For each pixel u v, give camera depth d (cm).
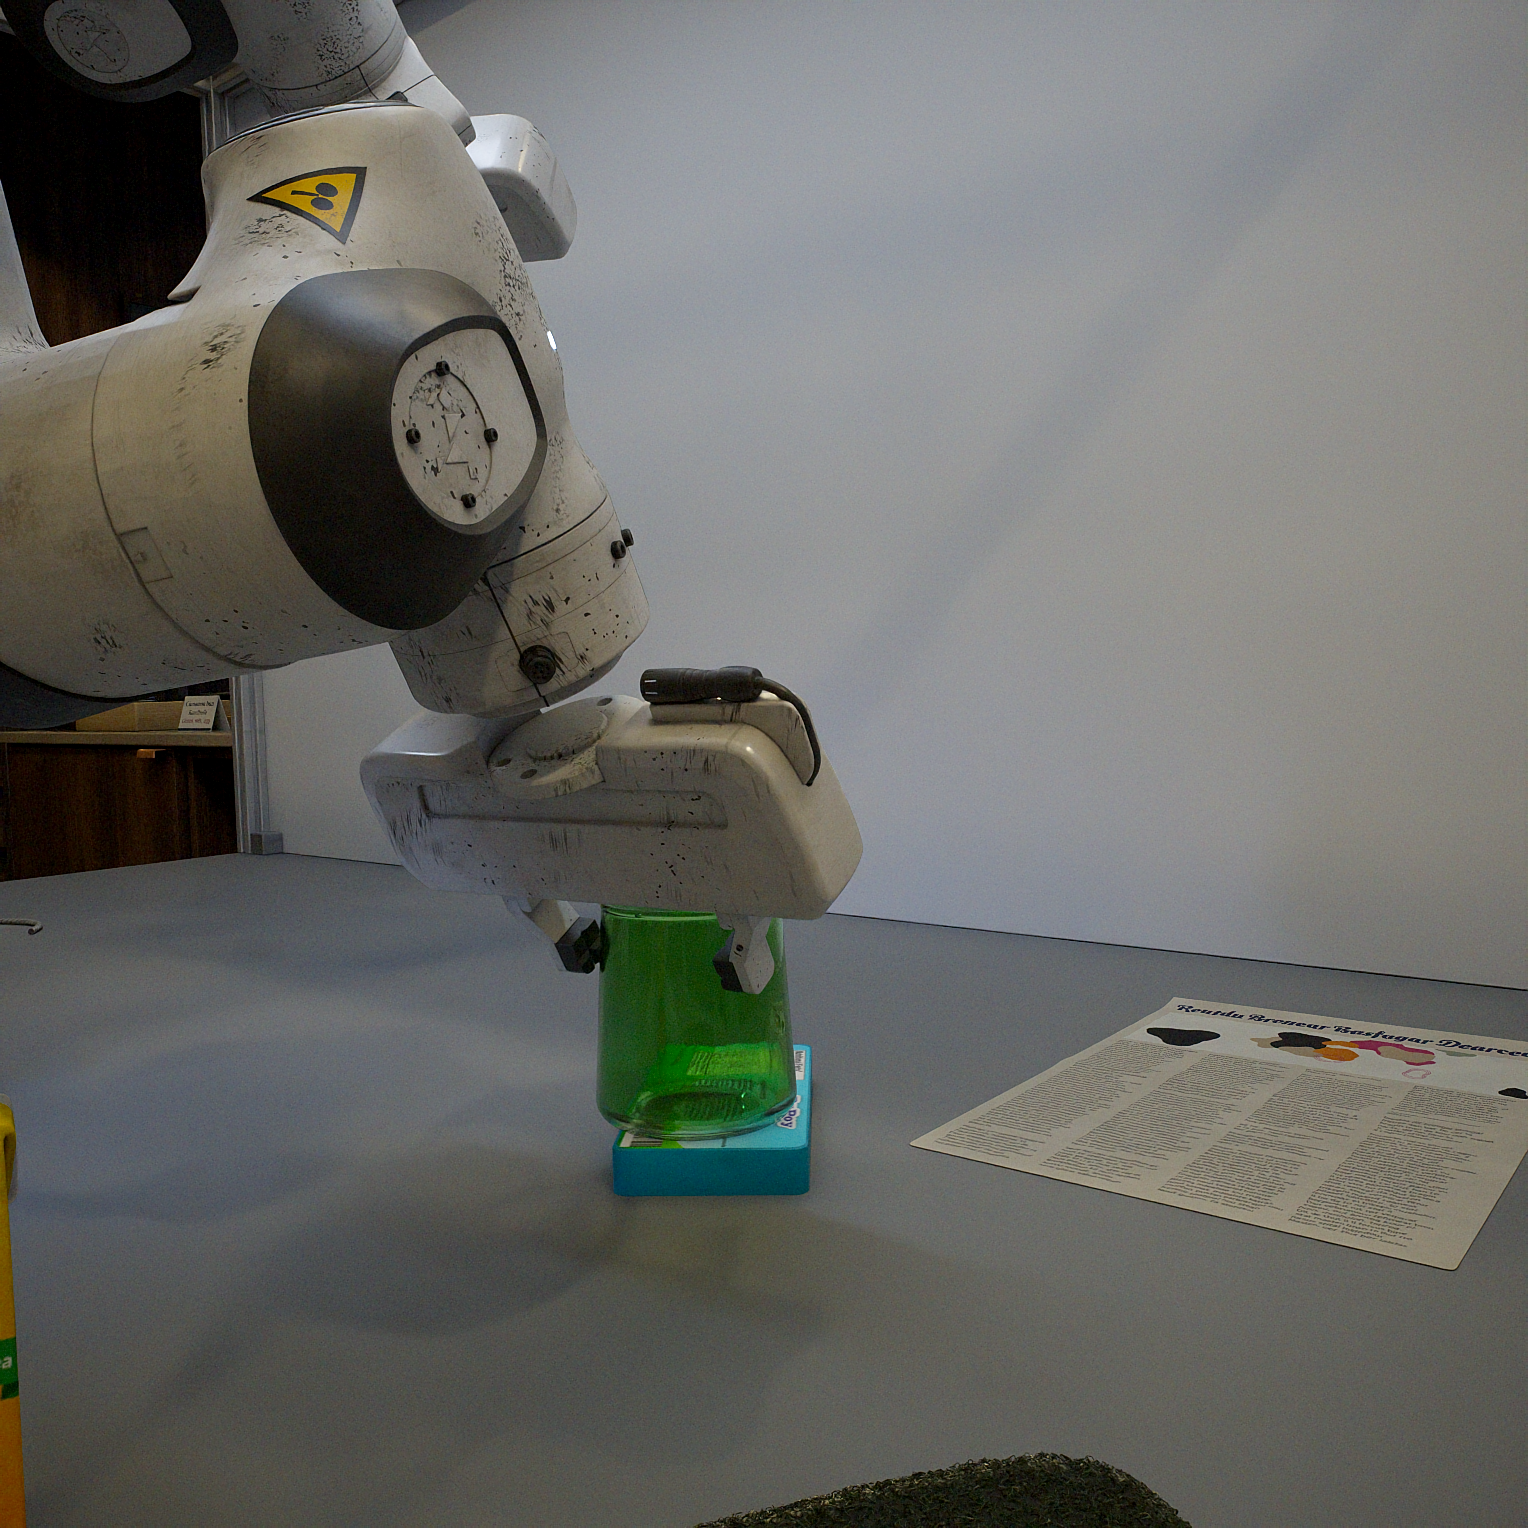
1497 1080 62.9
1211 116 88.9
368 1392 37.7
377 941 106.1
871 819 110.0
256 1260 46.7
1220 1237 46.5
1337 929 87.0
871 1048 71.5
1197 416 90.8
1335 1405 35.7
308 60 68.5
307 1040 76.2
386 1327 41.5
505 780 46.9
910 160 103.8
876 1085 64.9
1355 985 82.8
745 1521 27.7
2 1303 29.9
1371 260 83.2
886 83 104.7
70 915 123.0
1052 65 95.8
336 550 31.1
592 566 42.9
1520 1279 42.7
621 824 47.3
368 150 35.9
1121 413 94.2
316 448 30.3
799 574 113.2
